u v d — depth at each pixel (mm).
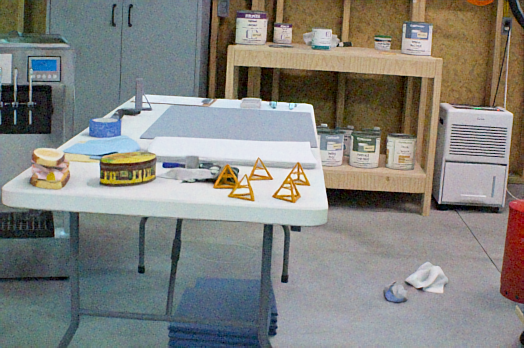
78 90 4864
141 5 4757
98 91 4863
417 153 5253
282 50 4681
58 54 3274
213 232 4312
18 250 3338
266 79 5426
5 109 3275
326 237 4330
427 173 4797
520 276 3469
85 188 1982
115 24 4779
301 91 5436
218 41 5363
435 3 5298
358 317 3269
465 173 4920
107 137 2636
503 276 3566
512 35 5323
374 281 3696
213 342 2610
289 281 3644
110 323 3071
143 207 1930
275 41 5116
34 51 3245
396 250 4165
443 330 3168
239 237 4250
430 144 4763
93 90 4862
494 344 3045
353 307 3373
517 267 3476
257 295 2891
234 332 2586
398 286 3478
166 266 3748
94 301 3276
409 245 4259
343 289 3577
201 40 4827
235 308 2761
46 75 3273
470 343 3050
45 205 1936
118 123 2654
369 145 4858
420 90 5180
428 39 4801
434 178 5142
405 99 5323
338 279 3701
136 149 2399
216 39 5246
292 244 4181
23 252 3349
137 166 2032
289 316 3247
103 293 3369
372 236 4389
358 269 3849
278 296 3457
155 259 3834
